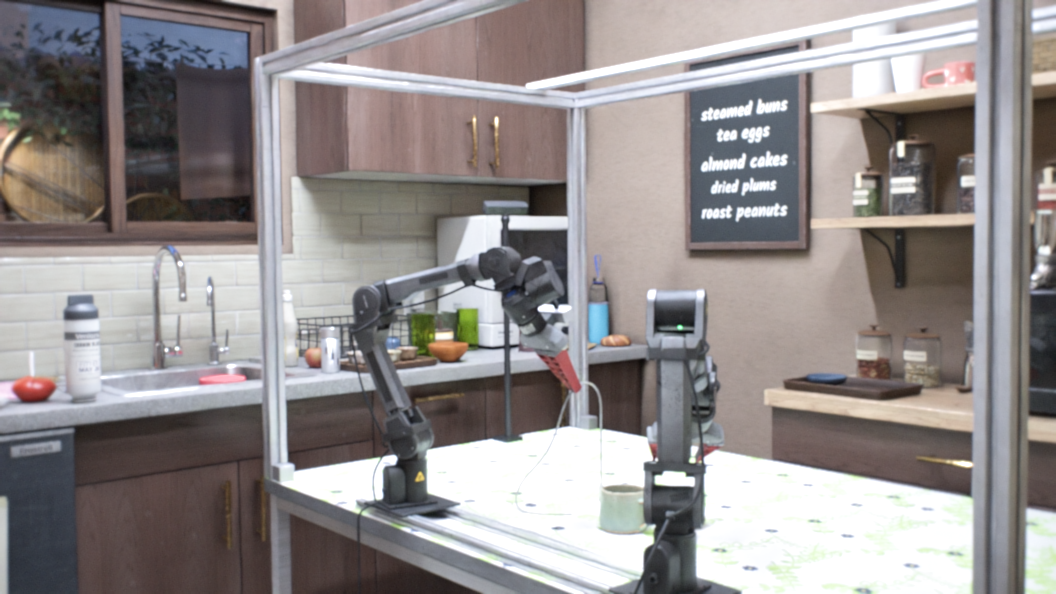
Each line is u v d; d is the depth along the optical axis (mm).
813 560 1706
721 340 3303
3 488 2191
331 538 2771
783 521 1948
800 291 3072
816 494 2154
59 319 2840
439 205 3685
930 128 2746
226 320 3163
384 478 1998
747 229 3179
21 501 2215
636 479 2312
